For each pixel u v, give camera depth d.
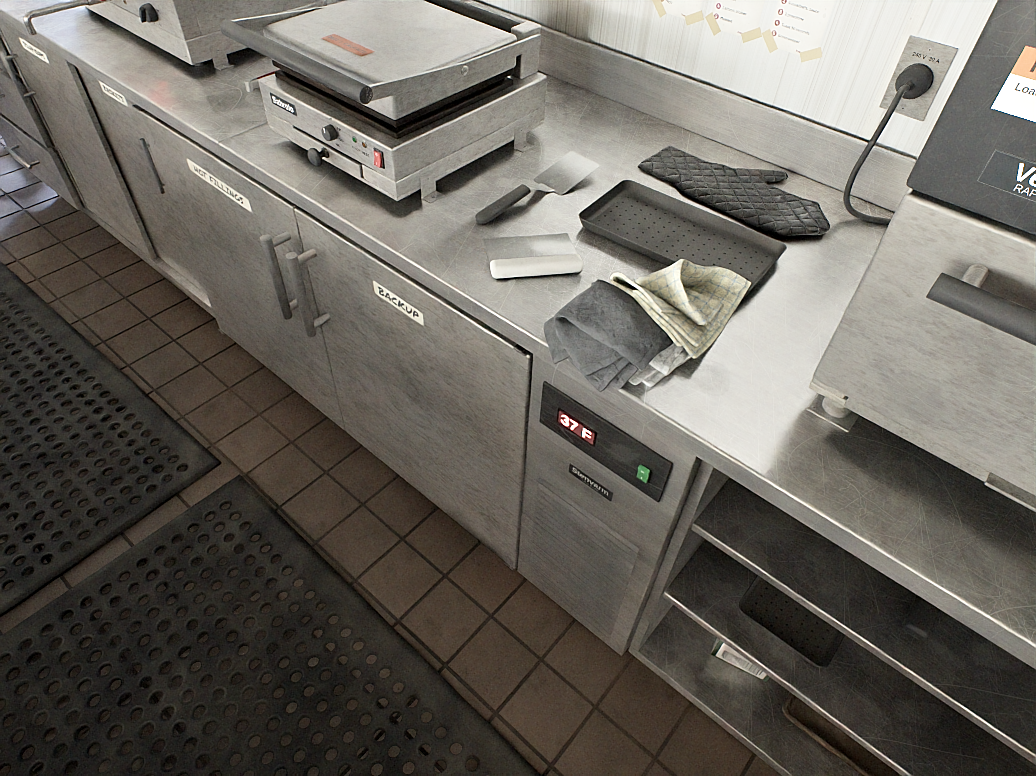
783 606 1.260
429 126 1.213
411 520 1.835
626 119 1.517
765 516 1.111
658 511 1.082
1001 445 0.732
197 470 1.905
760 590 1.280
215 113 1.464
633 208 1.272
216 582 1.695
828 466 0.884
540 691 1.548
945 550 0.806
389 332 1.353
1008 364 0.682
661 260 1.151
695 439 0.913
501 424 1.256
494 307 1.071
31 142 2.375
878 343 0.762
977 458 0.759
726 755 1.473
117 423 2.020
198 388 2.125
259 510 1.826
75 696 1.494
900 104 1.219
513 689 1.549
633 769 1.448
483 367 1.189
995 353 0.684
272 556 1.748
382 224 1.211
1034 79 0.548
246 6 1.602
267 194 1.379
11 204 2.751
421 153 1.211
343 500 1.870
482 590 1.708
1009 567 0.794
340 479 1.916
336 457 1.967
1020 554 0.807
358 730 1.468
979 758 1.099
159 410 2.045
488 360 1.166
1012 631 0.744
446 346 1.234
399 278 1.214
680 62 1.453
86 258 2.537
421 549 1.778
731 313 1.073
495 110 1.305
